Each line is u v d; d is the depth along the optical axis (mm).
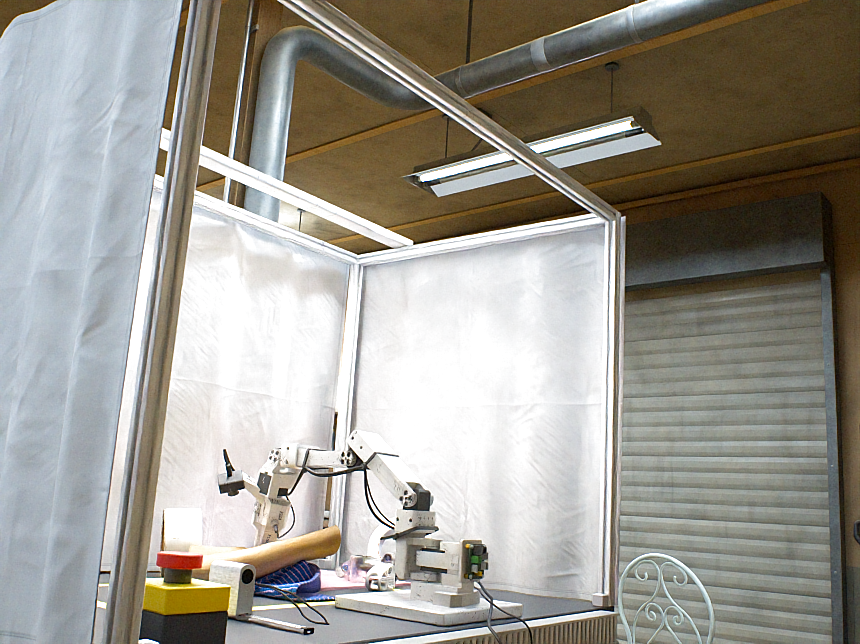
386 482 1095
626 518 4594
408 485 1103
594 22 2330
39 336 708
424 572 1056
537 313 1453
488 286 1541
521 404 1448
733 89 3655
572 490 1363
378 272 1732
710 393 4467
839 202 4258
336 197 5309
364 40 883
